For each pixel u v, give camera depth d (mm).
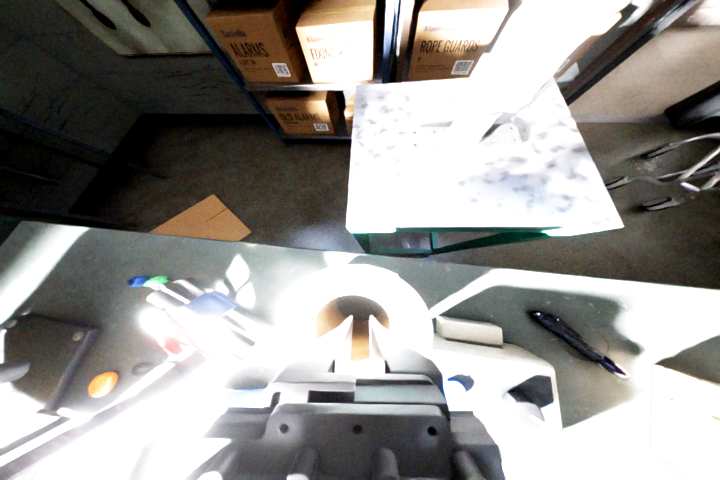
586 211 243
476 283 245
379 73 894
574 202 248
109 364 252
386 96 348
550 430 157
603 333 215
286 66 852
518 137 279
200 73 1183
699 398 170
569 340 204
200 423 221
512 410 154
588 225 236
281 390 53
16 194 1119
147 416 228
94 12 904
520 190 261
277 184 1350
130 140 1569
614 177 1140
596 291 230
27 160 1137
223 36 763
